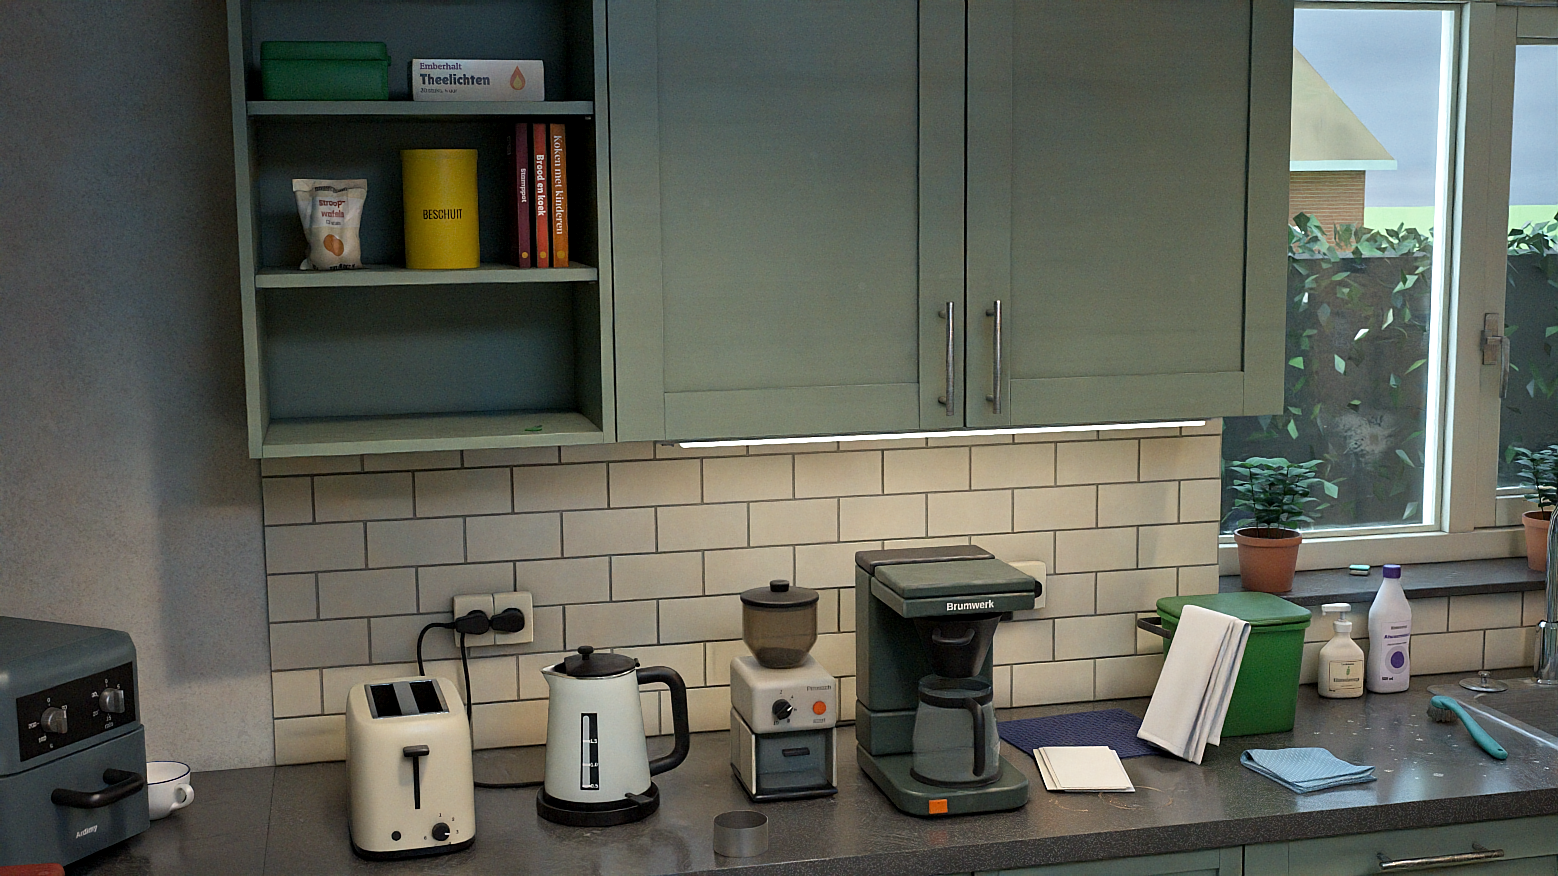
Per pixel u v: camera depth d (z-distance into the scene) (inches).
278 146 108.65
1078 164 107.83
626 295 102.29
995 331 105.91
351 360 111.25
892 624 108.50
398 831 97.09
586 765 102.53
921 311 106.43
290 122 108.10
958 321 107.03
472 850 98.97
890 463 120.60
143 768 99.27
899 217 105.71
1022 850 99.87
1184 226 109.91
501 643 115.14
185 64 107.55
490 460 114.43
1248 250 110.74
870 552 110.34
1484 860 107.85
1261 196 110.48
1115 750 114.96
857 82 104.09
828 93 103.78
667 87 101.62
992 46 105.34
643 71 100.89
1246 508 130.22
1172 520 125.90
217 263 109.43
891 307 106.30
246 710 113.27
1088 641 125.62
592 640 117.48
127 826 98.32
